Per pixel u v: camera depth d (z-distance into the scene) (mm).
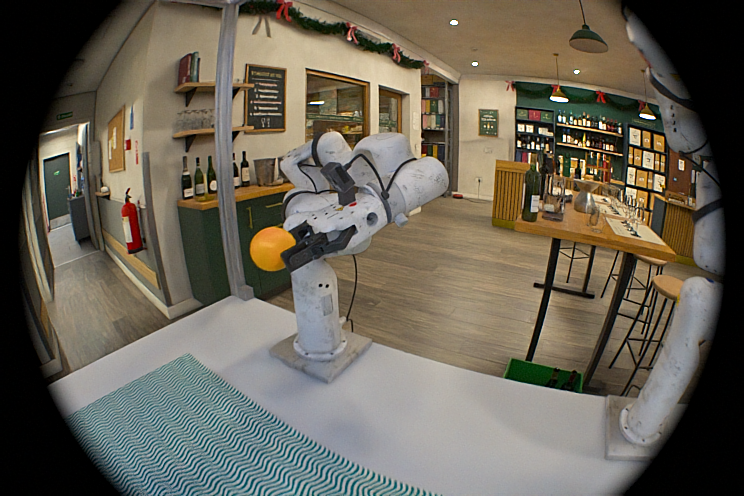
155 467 336
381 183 483
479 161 6874
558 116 5406
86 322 1859
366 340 749
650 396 330
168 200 2000
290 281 2758
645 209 4877
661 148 4058
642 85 3536
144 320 2062
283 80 2648
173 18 1523
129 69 1769
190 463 371
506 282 2840
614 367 1495
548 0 2030
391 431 497
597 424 424
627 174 4725
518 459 400
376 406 560
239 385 593
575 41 1481
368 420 524
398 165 573
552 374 1221
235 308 910
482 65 5319
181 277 2199
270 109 2620
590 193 1479
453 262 3350
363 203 480
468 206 6263
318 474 400
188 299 2268
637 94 4184
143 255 2198
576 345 1801
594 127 5146
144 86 1570
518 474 369
